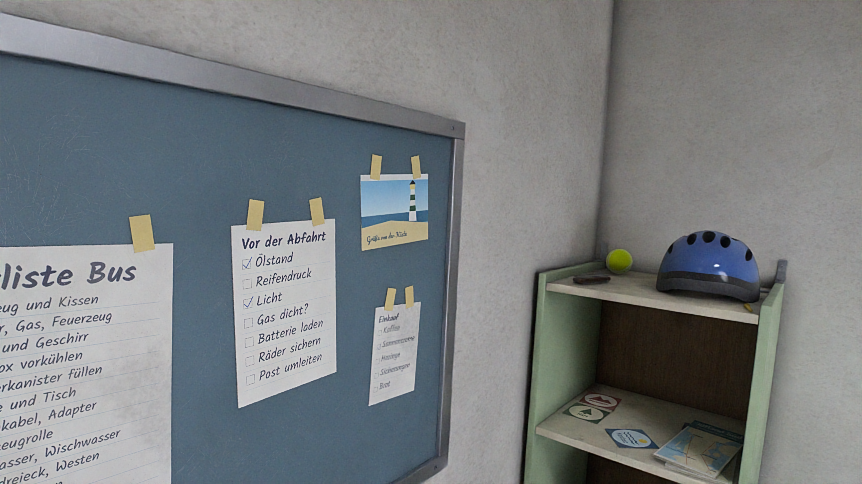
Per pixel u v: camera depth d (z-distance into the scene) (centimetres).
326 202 64.6
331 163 64.6
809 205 113.9
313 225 63.2
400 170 75.1
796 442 117.6
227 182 53.6
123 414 47.3
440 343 87.6
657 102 133.3
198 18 50.2
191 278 51.5
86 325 44.1
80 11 42.1
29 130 39.5
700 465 98.9
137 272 47.2
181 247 50.4
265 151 56.9
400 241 76.5
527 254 112.0
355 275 69.9
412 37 75.4
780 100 116.2
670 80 131.0
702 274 97.1
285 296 60.9
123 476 47.8
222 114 52.4
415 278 80.4
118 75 44.3
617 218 141.6
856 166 108.1
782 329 118.4
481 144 93.1
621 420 121.6
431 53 79.3
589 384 143.6
